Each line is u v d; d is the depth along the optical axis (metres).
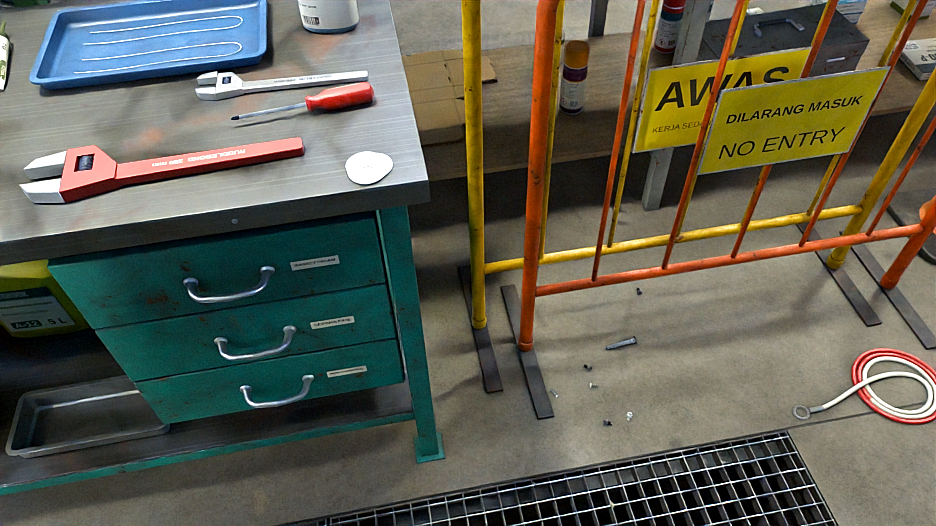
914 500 1.475
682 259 1.924
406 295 1.127
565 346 1.748
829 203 2.047
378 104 1.003
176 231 0.883
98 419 1.421
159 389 1.201
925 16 2.260
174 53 1.100
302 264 1.035
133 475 1.559
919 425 1.584
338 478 1.540
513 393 1.666
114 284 0.996
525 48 2.233
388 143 0.945
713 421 1.604
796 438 1.571
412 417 1.430
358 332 1.185
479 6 1.125
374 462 1.562
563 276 1.896
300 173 0.911
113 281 0.991
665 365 1.704
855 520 1.451
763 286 1.855
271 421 1.408
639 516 1.847
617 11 2.773
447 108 2.021
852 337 1.743
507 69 2.160
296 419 1.410
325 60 1.079
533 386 1.667
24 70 1.083
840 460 1.535
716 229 1.679
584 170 2.172
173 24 1.156
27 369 1.507
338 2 1.087
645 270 1.601
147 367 1.150
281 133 0.966
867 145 2.208
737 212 2.035
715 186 2.108
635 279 1.599
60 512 1.510
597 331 1.775
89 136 0.973
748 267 1.899
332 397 1.440
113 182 0.891
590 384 1.669
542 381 1.676
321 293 1.099
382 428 1.616
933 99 1.466
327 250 1.023
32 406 1.429
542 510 1.579
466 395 1.666
